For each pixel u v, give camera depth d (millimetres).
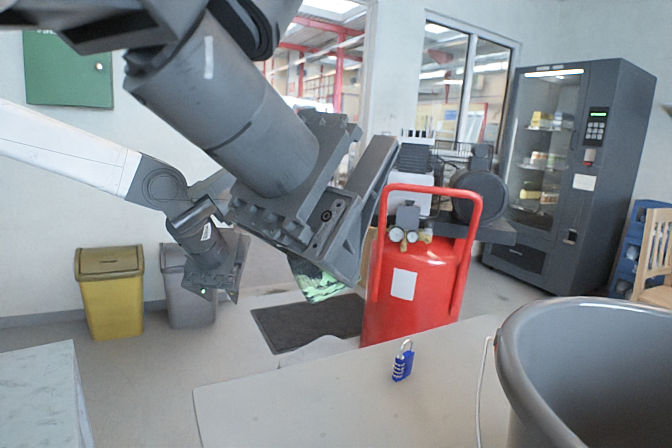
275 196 225
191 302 1894
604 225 2500
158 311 2075
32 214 1669
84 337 1741
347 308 2296
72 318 1874
